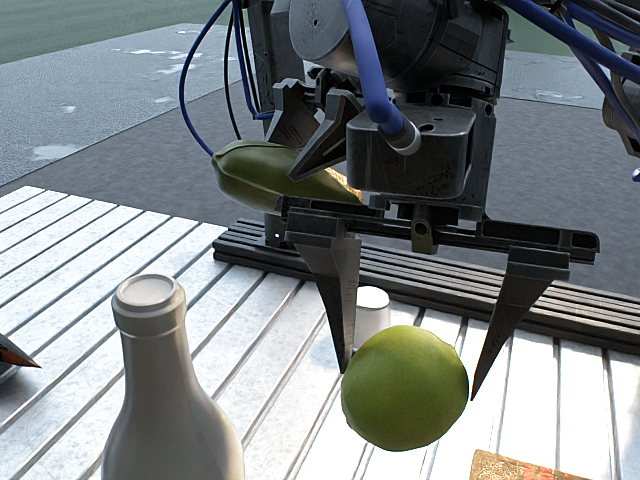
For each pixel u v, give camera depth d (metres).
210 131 3.743
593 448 0.538
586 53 0.247
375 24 0.236
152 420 0.277
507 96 4.819
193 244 0.881
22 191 1.045
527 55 6.709
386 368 0.286
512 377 0.628
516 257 0.277
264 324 0.705
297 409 0.579
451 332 0.699
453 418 0.288
